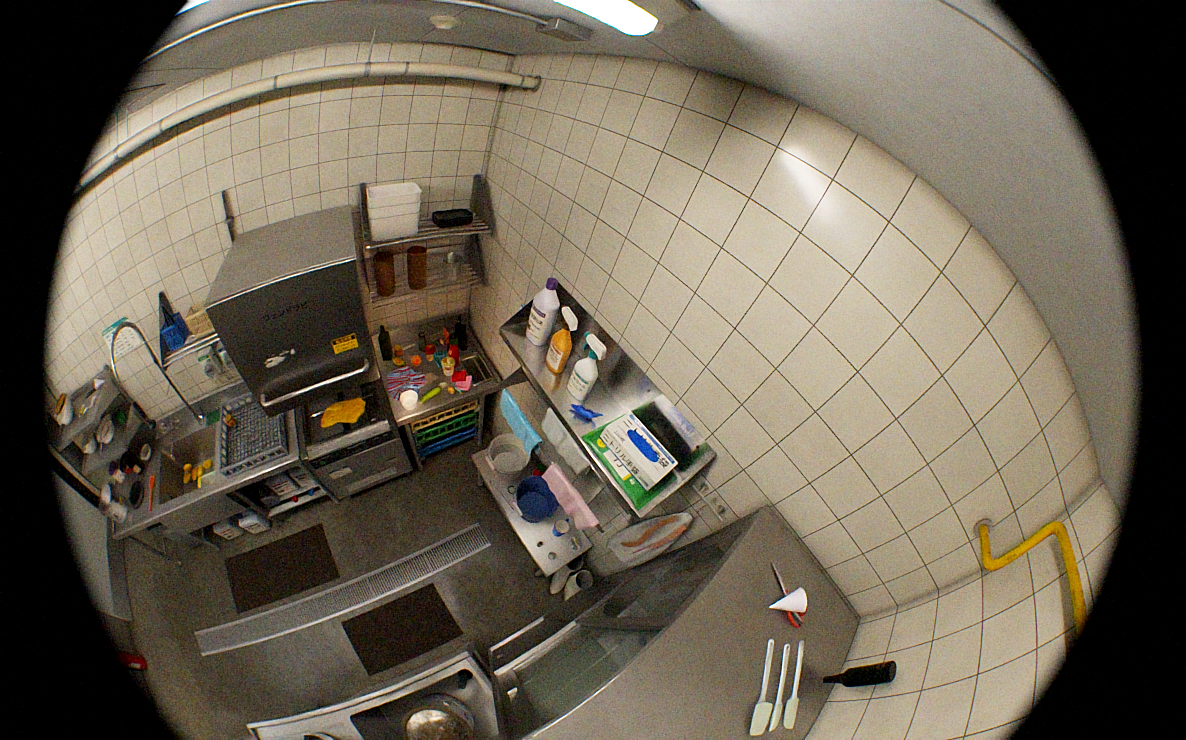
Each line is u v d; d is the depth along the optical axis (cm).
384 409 160.5
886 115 20.9
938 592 34.6
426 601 157.0
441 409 177.0
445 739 64.4
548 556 162.4
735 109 52.4
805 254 55.6
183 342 58.2
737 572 61.9
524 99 104.9
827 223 49.1
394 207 109.5
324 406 153.6
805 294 58.6
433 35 59.9
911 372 43.0
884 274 43.0
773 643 49.0
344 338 100.6
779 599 58.4
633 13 23.8
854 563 58.9
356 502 180.7
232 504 90.3
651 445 99.7
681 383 94.7
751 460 81.9
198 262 58.0
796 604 52.9
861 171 38.5
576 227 108.5
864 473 55.5
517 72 101.5
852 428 56.8
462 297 206.7
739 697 39.3
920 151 21.4
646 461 94.9
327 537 153.7
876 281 44.9
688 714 36.1
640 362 105.4
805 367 63.5
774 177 53.9
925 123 14.6
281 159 66.9
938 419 38.8
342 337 99.6
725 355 80.1
